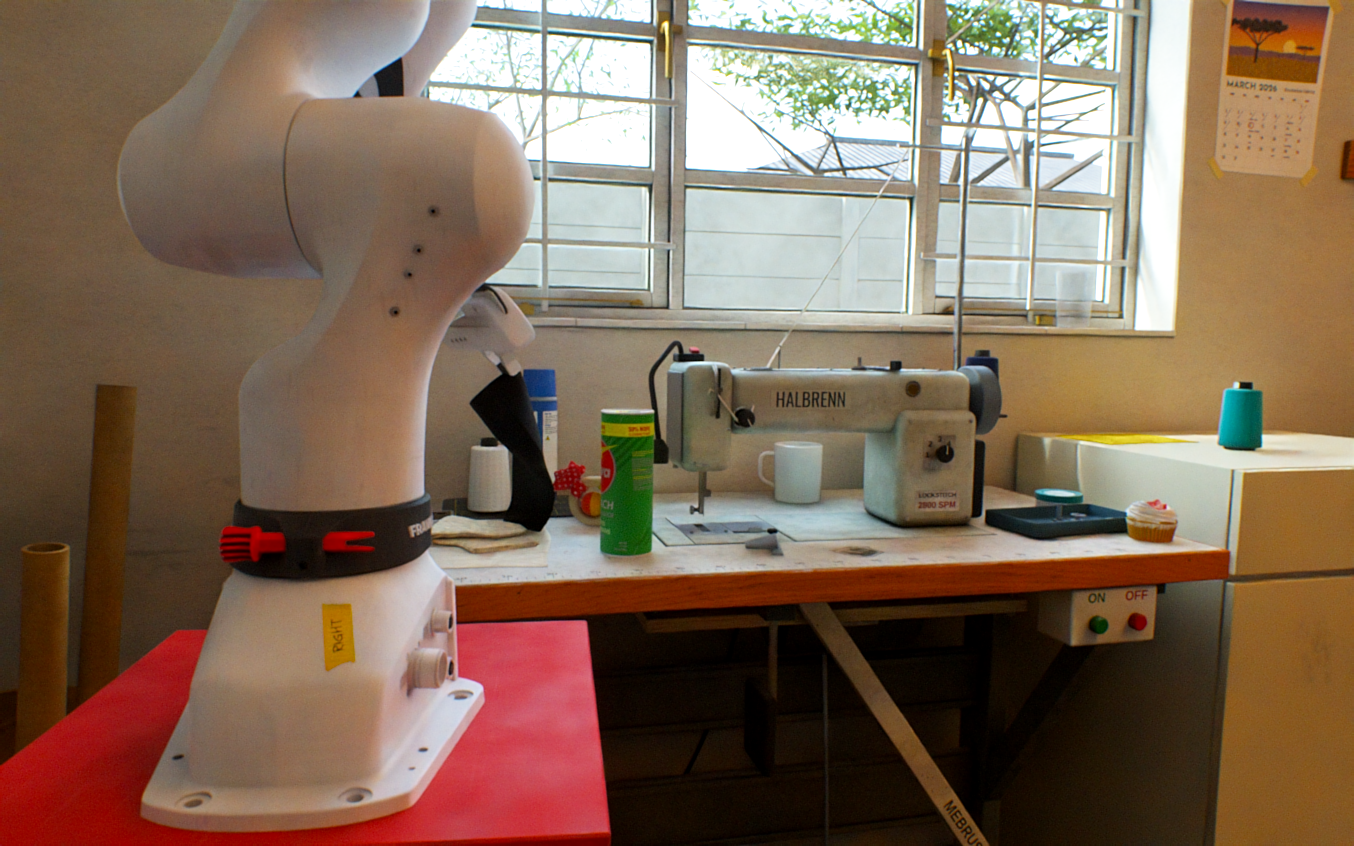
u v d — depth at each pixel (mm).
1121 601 1142
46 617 1021
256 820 436
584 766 510
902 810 1580
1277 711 1261
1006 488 1722
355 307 510
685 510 1396
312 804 446
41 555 1010
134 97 1335
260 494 528
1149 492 1379
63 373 1347
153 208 522
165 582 1405
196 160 510
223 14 1351
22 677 1026
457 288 540
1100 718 1485
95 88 1323
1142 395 1771
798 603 1039
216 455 1406
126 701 589
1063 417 1735
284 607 496
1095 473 1498
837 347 1619
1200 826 1278
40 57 1304
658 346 1545
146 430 1380
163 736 538
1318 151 1813
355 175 501
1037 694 1431
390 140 501
